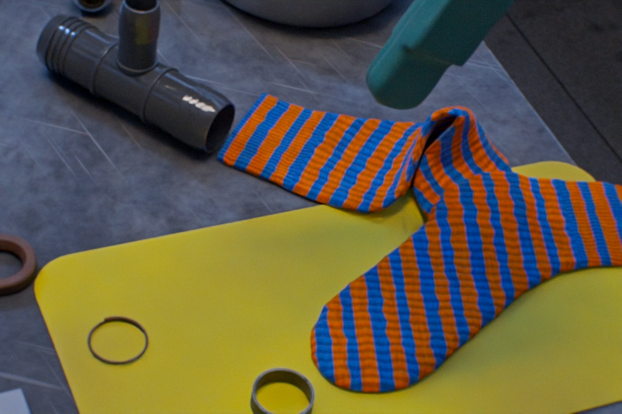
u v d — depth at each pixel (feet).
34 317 2.352
